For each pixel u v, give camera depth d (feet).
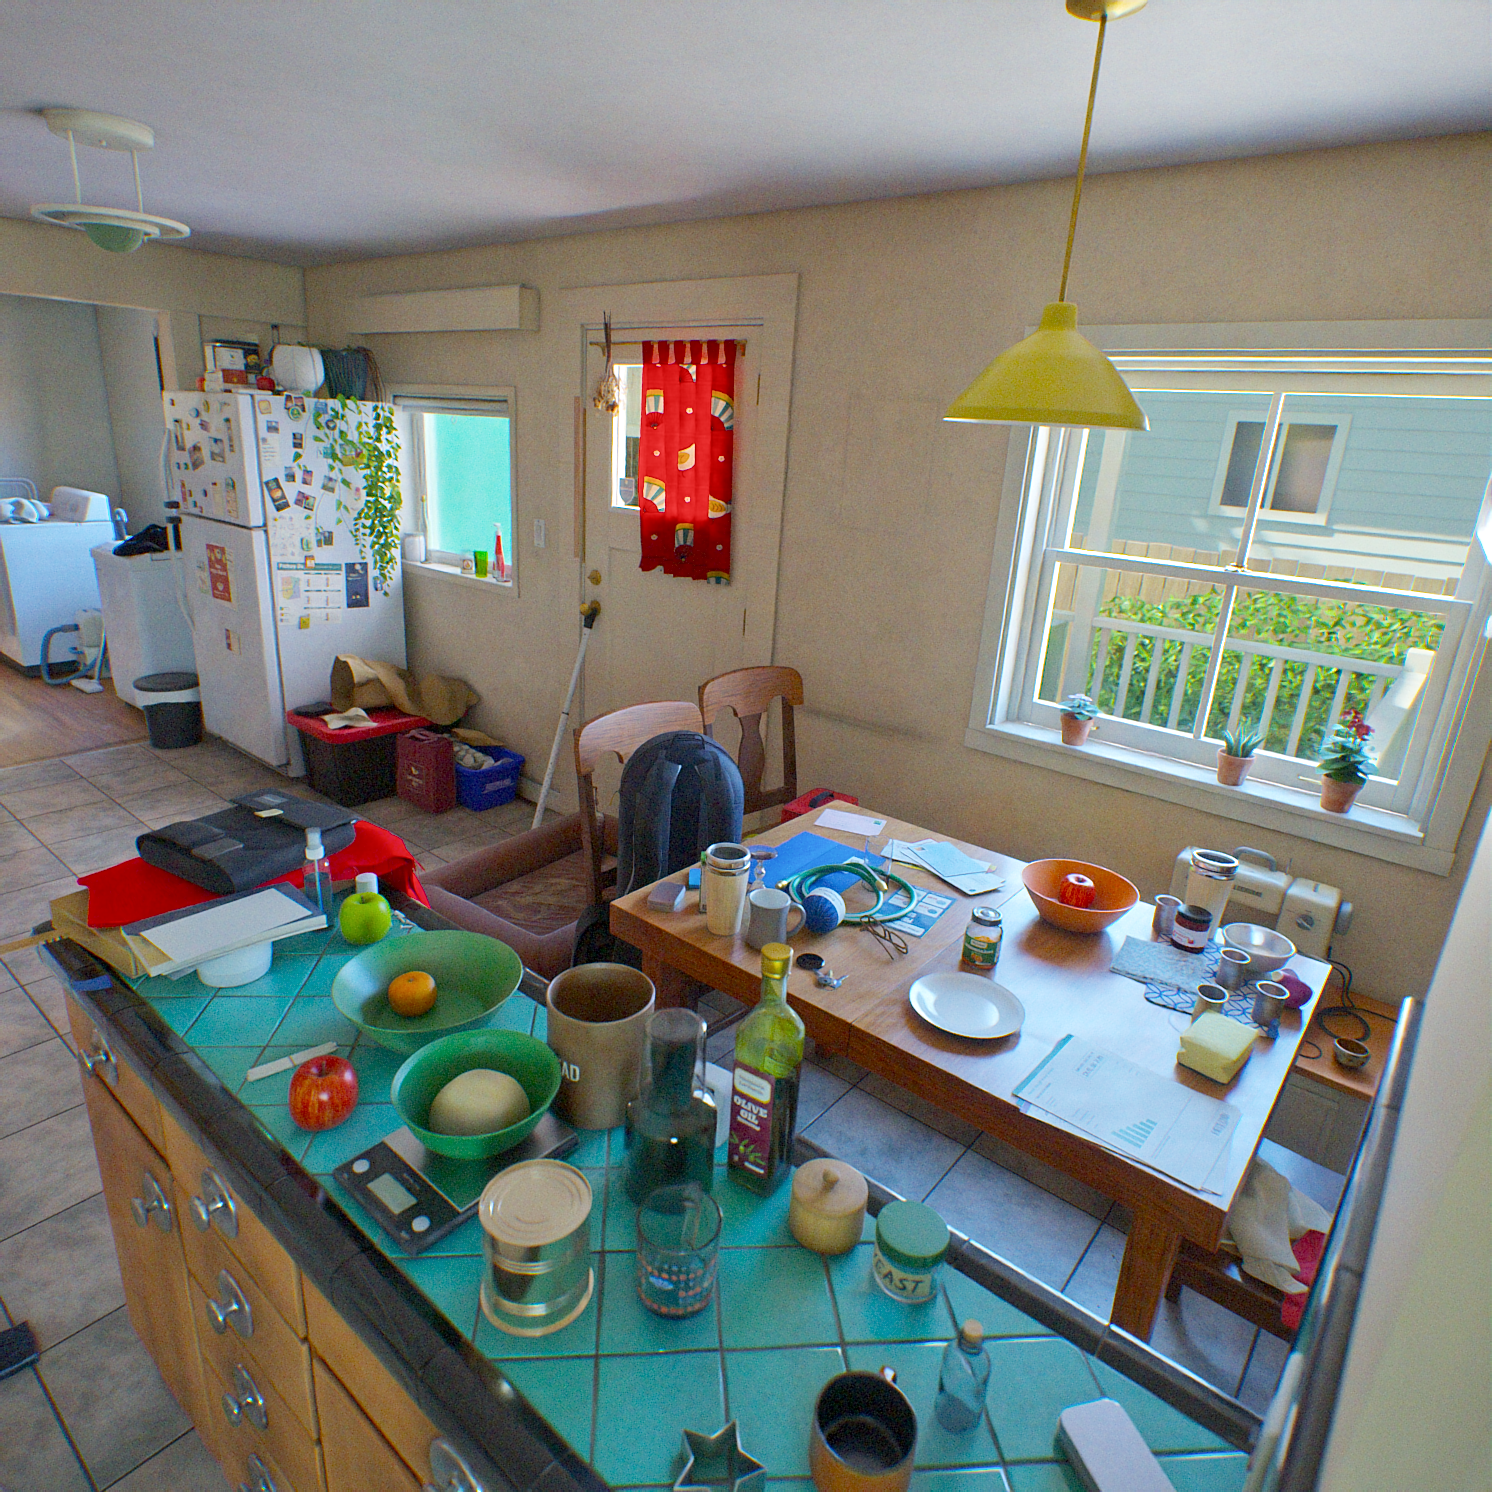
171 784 14.161
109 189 10.380
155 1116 4.087
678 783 7.432
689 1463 2.364
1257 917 8.025
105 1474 5.055
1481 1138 0.855
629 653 12.428
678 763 7.389
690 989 7.362
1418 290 6.477
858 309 9.219
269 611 13.538
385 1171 3.248
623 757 8.084
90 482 22.112
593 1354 2.723
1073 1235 7.001
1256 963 5.834
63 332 21.012
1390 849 7.244
